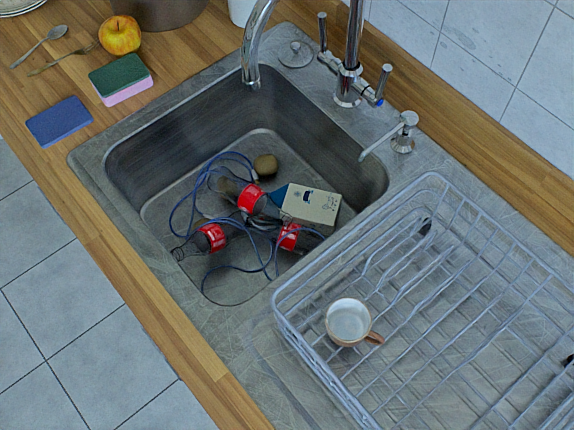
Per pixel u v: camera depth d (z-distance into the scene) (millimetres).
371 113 1016
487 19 828
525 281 867
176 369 809
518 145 908
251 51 749
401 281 870
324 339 827
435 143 981
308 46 1087
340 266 884
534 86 832
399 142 962
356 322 804
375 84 1051
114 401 1678
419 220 830
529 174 921
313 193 1072
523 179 940
